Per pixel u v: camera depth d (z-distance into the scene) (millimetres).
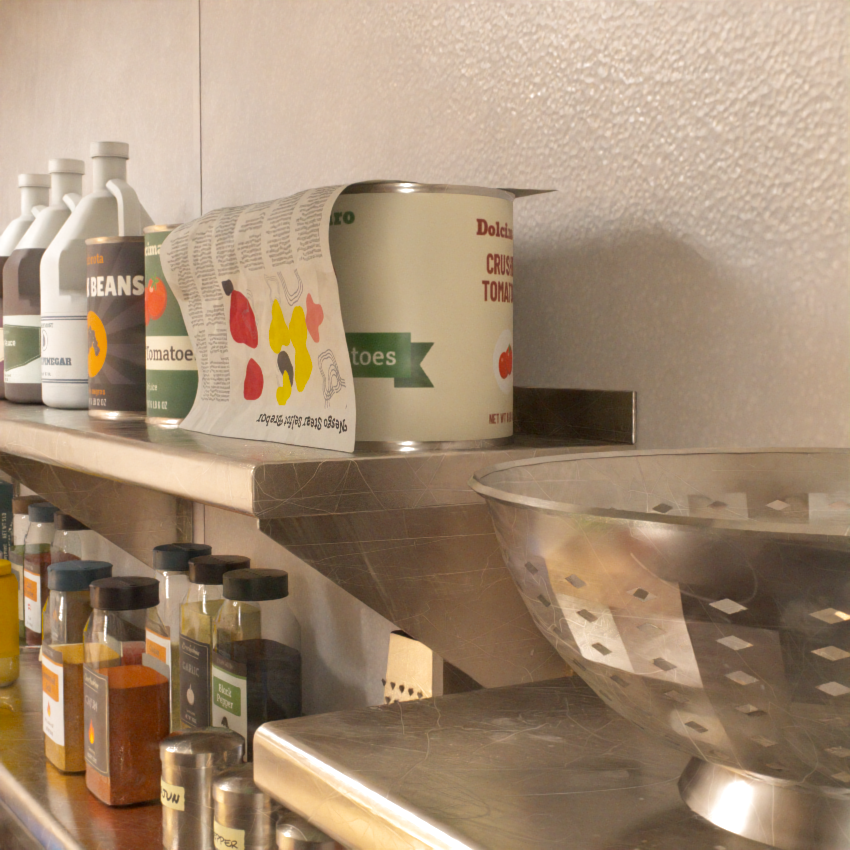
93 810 1284
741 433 902
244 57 1572
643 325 984
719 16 909
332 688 1425
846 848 513
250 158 1565
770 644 448
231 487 867
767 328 879
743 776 551
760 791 541
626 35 991
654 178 969
